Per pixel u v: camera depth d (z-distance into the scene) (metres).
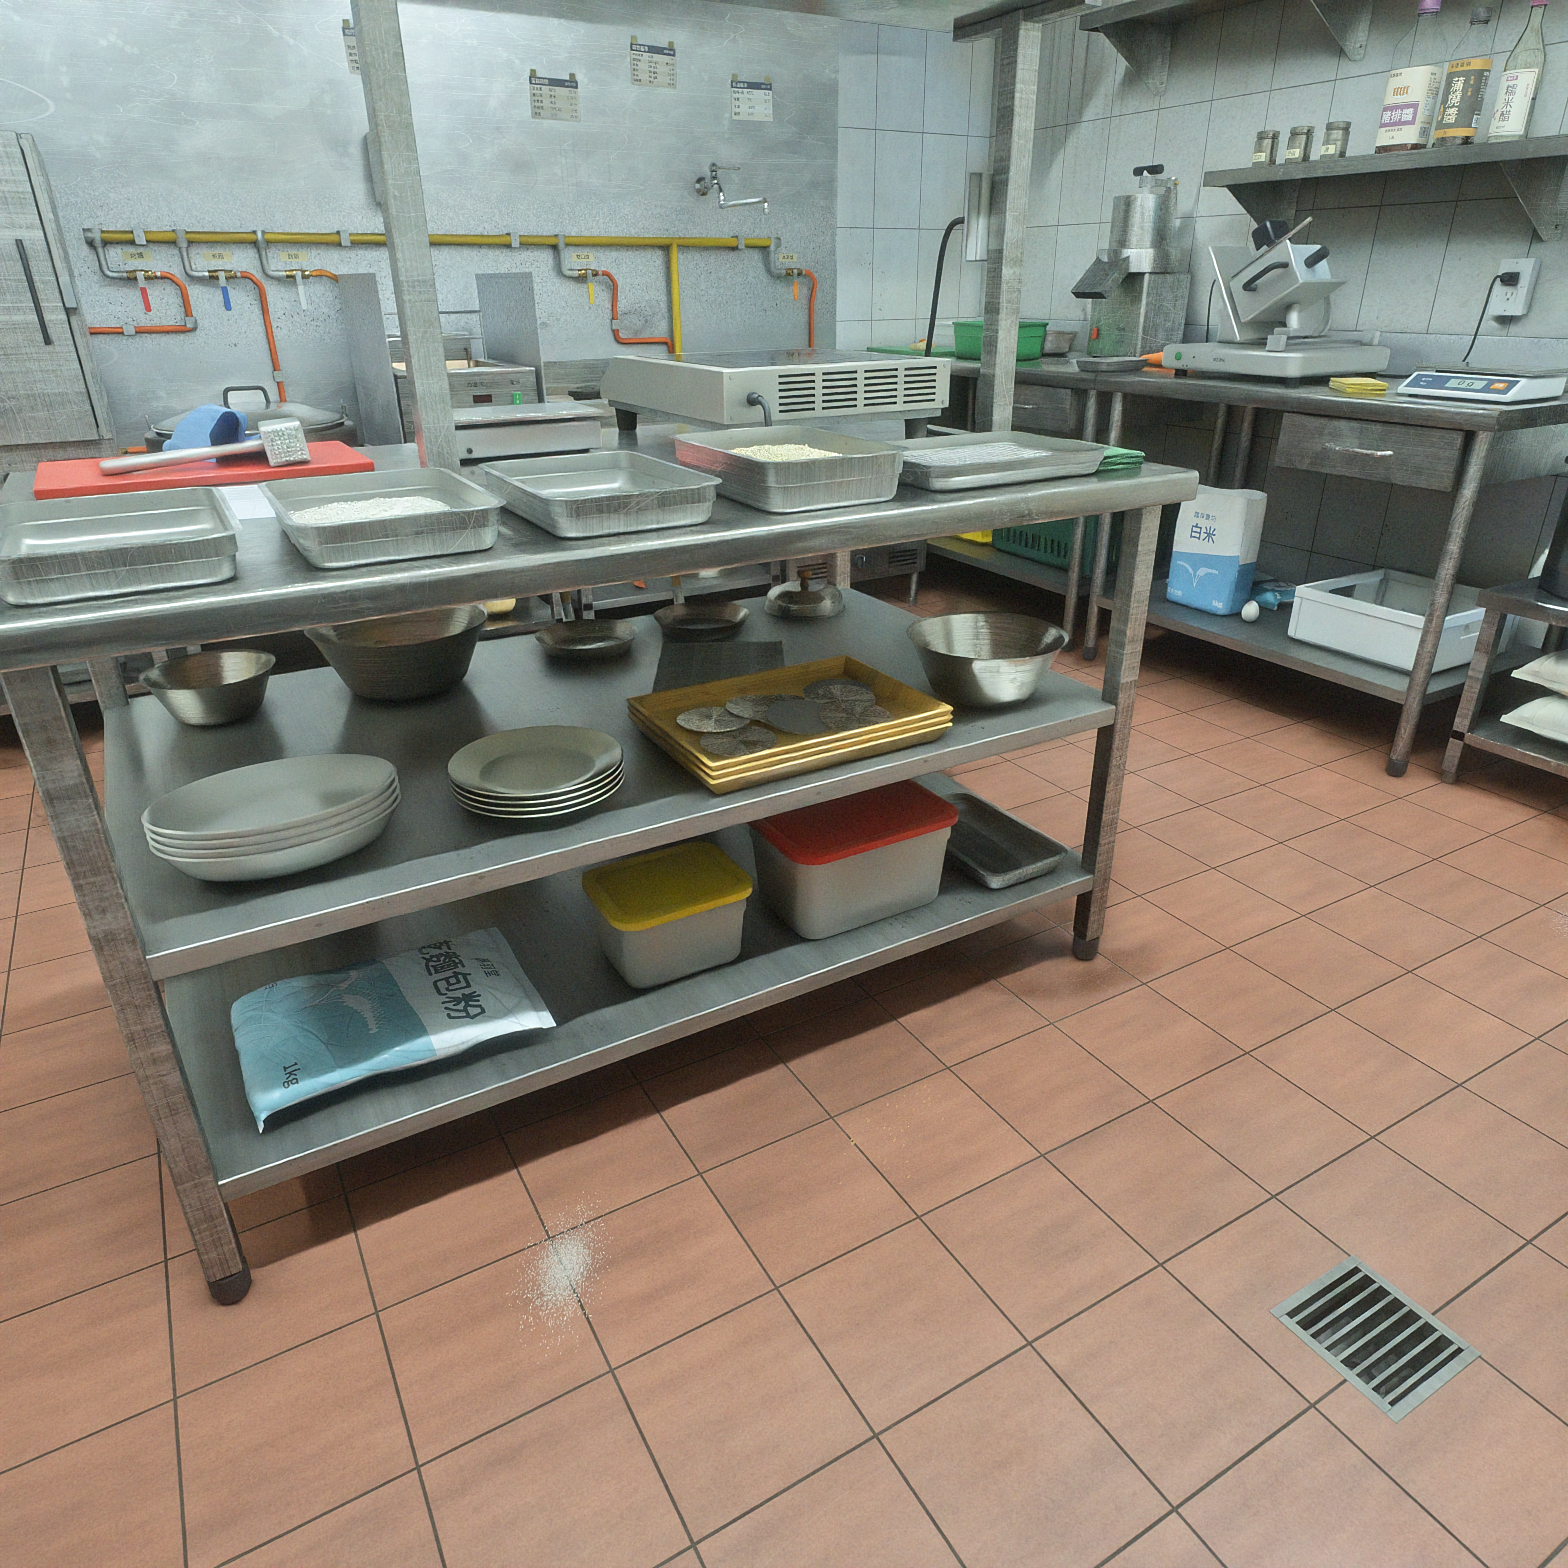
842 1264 1.247
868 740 1.405
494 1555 0.965
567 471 1.314
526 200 3.200
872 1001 1.700
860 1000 1.703
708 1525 0.987
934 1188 1.350
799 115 3.516
